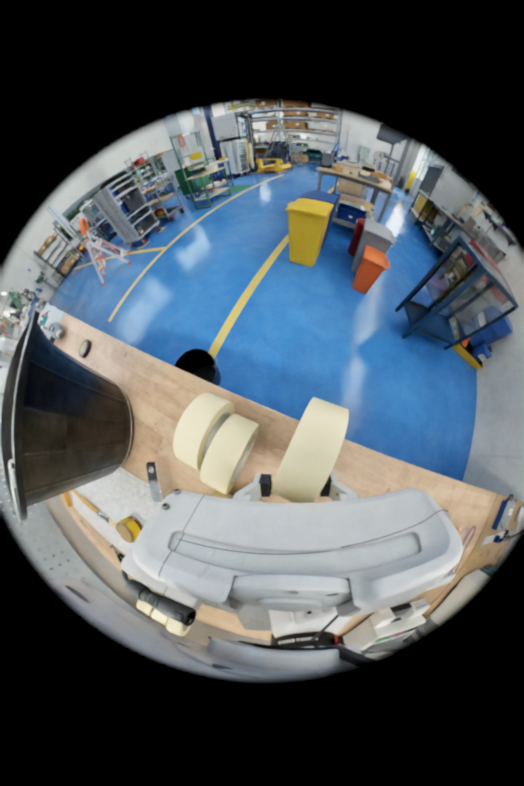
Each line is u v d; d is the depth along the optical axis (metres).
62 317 0.458
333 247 1.497
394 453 1.061
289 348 1.269
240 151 1.676
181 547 0.063
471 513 0.185
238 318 1.350
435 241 1.344
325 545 0.062
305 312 1.324
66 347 0.392
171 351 1.338
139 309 1.491
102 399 0.214
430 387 1.129
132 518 0.240
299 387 1.209
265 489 0.136
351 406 1.158
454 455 0.973
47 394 0.098
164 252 1.703
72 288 2.073
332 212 1.027
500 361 0.699
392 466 0.258
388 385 1.165
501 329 0.553
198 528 0.077
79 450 0.144
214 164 1.271
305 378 1.218
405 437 1.075
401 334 1.240
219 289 1.434
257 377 1.242
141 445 0.296
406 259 1.452
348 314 1.301
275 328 1.309
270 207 1.804
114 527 0.252
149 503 0.267
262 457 0.280
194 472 0.281
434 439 1.038
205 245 1.632
